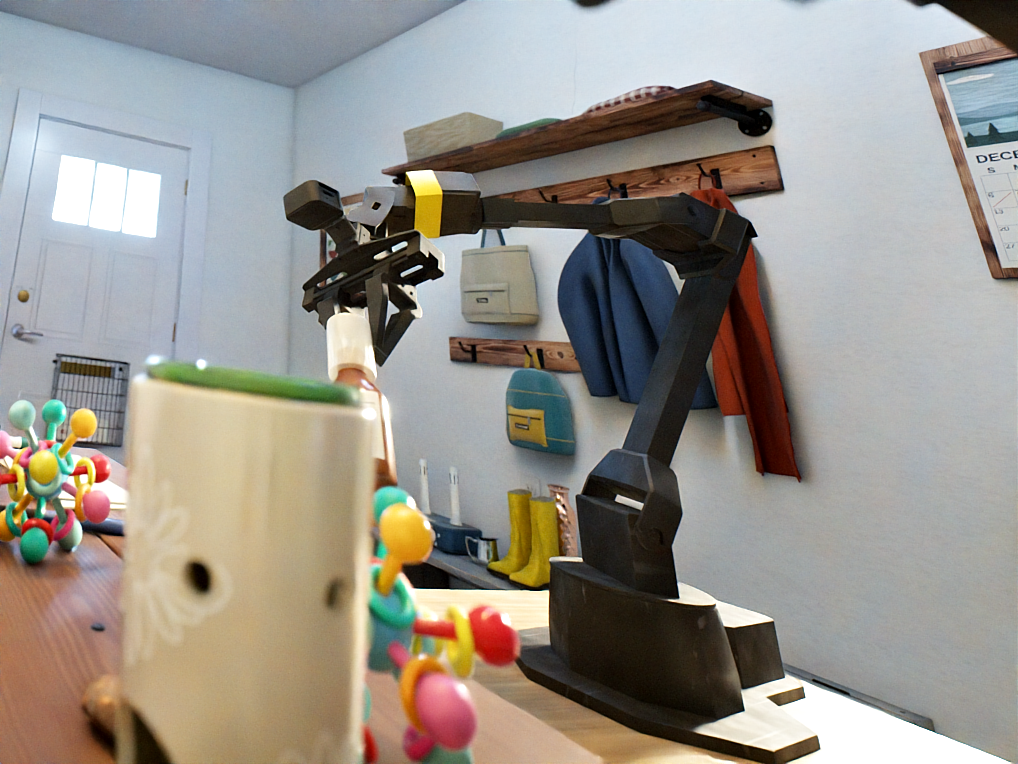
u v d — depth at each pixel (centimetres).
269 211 388.1
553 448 208.6
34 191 344.6
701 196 186.6
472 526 226.2
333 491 19.0
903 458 146.6
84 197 354.7
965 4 25.3
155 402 21.0
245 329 361.1
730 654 55.6
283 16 334.2
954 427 140.8
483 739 29.8
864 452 152.4
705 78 200.8
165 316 348.2
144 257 354.0
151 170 370.5
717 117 194.4
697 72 203.3
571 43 245.6
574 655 58.2
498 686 55.3
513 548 202.6
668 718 51.4
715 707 52.7
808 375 164.2
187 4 335.0
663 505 58.9
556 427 209.9
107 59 382.1
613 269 201.3
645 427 65.1
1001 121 143.1
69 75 371.0
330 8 321.0
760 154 181.9
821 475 158.1
